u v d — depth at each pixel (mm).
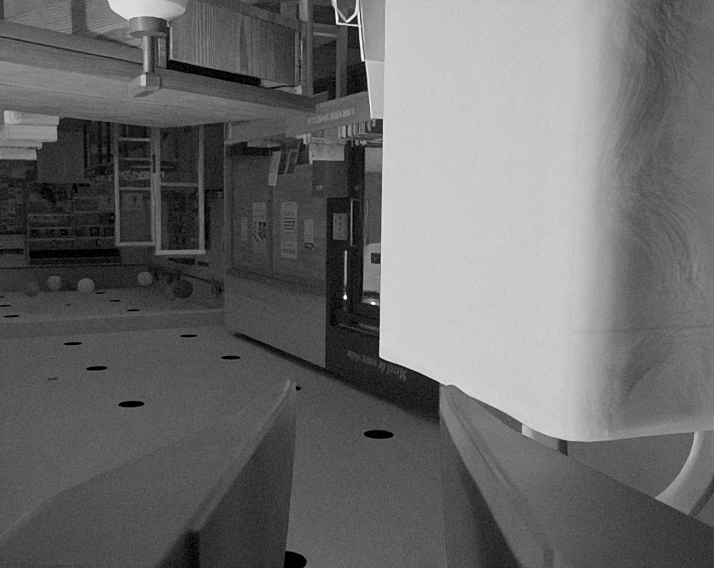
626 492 87
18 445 5409
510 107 218
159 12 618
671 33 192
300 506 4318
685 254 200
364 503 4365
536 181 204
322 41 4358
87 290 11796
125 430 5783
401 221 288
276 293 9535
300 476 4802
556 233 196
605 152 189
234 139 4642
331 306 7432
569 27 190
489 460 100
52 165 12018
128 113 1697
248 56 1504
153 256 15948
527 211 209
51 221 15467
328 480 4733
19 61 1121
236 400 6698
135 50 1287
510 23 217
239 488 96
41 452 5256
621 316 195
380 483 4684
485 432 111
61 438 5577
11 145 3896
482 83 233
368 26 672
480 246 236
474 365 241
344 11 4106
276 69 1574
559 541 74
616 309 194
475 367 240
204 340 9736
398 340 293
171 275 14594
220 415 6211
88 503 84
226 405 6527
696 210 199
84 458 5133
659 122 193
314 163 7142
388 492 4536
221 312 10990
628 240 193
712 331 205
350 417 6164
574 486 89
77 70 1200
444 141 256
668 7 191
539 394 204
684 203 198
